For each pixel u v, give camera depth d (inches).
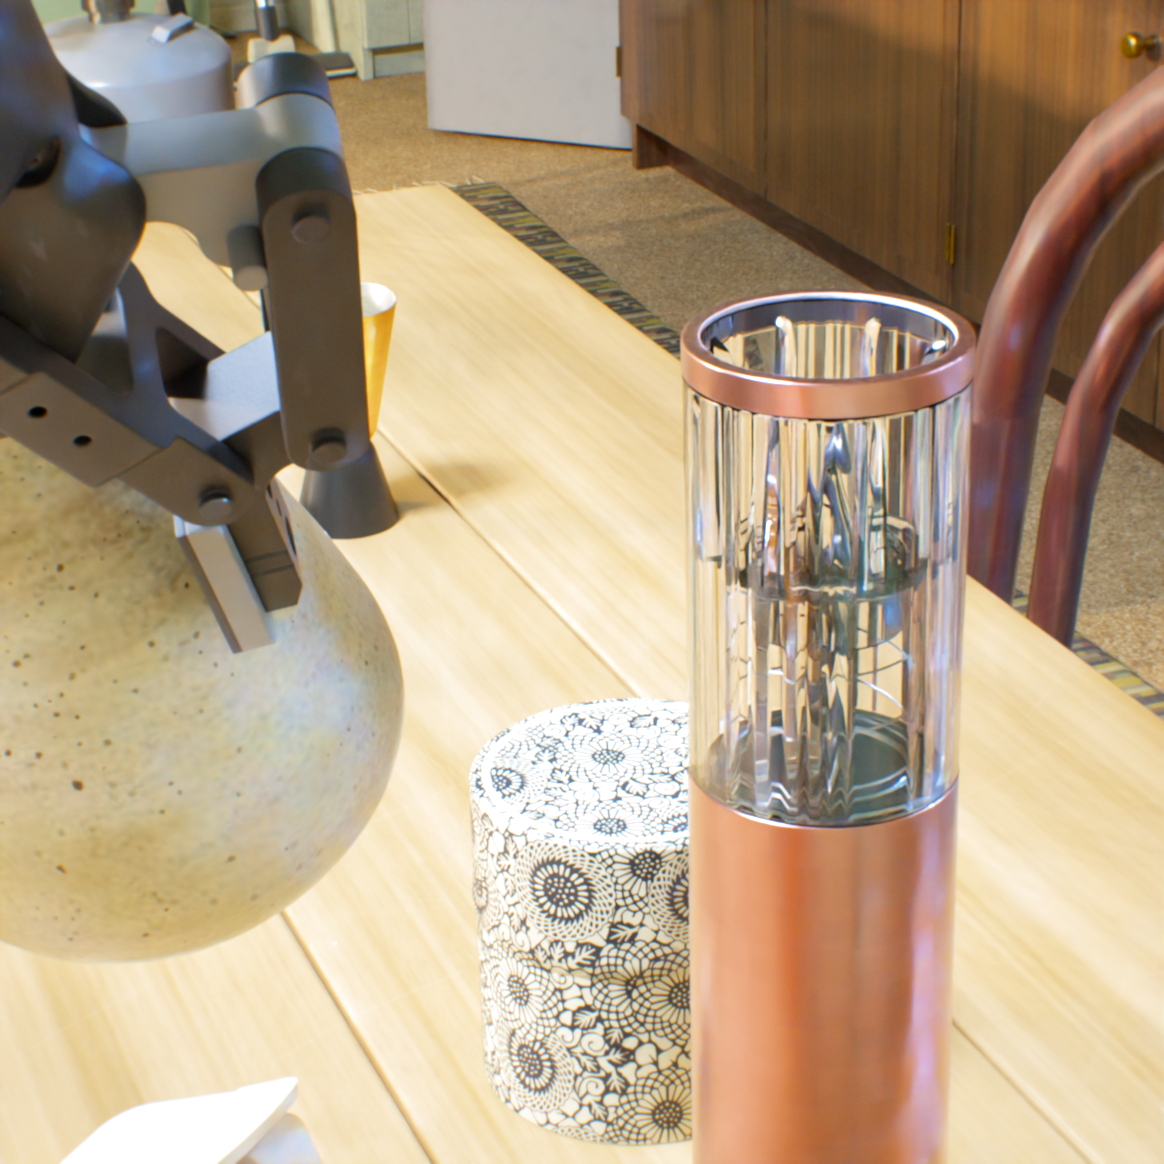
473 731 33.90
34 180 13.48
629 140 165.75
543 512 40.12
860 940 19.58
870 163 134.23
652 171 163.60
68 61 89.79
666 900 25.06
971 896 30.07
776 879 19.45
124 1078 27.34
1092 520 114.59
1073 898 29.98
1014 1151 25.89
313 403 15.21
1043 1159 25.77
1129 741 33.24
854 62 133.97
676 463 41.73
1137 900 29.92
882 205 133.82
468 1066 27.37
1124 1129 26.16
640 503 40.34
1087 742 33.25
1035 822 31.51
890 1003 19.87
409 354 46.49
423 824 31.82
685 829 25.11
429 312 48.45
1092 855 30.81
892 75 130.62
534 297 49.06
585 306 48.54
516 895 25.52
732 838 19.55
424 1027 28.01
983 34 122.16
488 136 171.63
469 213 53.84
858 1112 20.15
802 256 147.98
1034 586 45.61
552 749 26.59
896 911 19.59
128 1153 25.12
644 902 25.04
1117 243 114.97
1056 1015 27.93
